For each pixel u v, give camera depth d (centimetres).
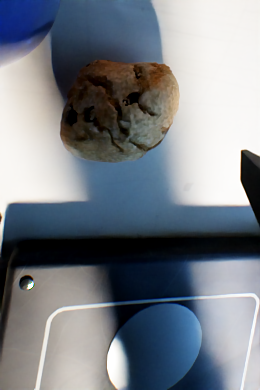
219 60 13.1
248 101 13.8
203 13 12.5
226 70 13.3
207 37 12.8
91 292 11.9
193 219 14.2
